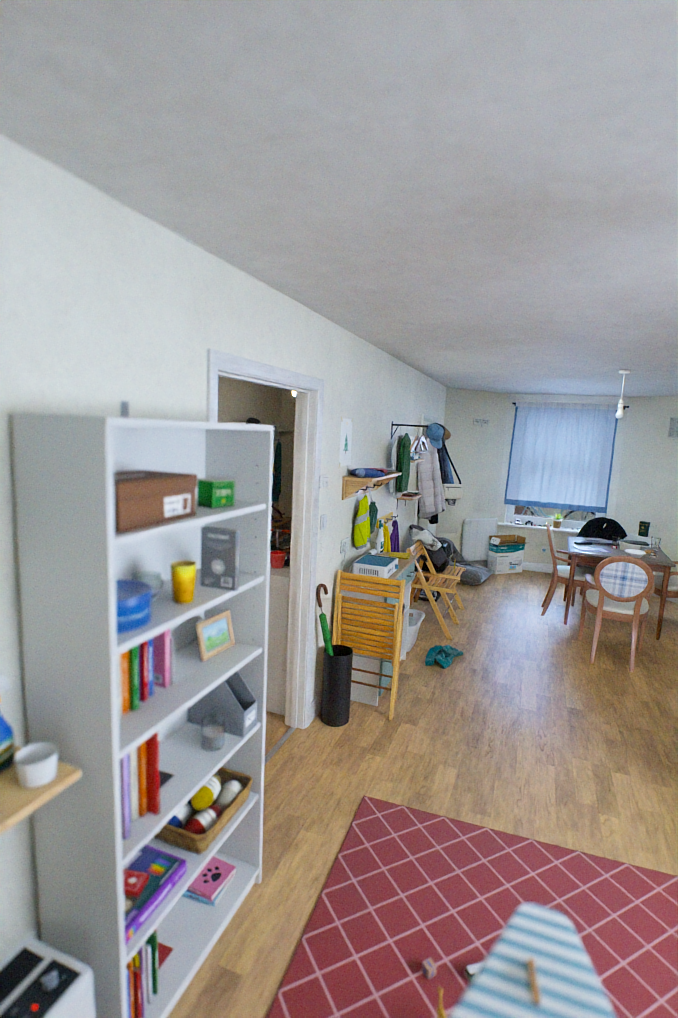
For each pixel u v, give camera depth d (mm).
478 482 7070
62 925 1365
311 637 3086
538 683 3888
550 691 3772
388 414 4224
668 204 1289
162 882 1525
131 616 1304
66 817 1302
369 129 1041
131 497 1248
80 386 1387
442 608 5477
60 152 1185
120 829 1261
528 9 721
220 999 1620
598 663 4291
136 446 1555
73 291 1335
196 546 1889
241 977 1691
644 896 2065
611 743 3146
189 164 1219
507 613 5420
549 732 3237
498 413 7032
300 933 1855
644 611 4221
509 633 4864
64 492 1165
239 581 1776
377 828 2371
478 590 6184
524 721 3352
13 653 1276
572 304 2296
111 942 1306
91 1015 1206
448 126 1016
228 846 2079
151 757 1435
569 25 745
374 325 2991
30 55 861
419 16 745
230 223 1571
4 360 1181
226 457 1856
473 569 6441
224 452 1856
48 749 1208
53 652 1242
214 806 1806
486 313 2556
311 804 2512
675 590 4928
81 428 1125
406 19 752
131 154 1182
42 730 1291
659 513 6242
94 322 1408
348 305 2542
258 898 1988
